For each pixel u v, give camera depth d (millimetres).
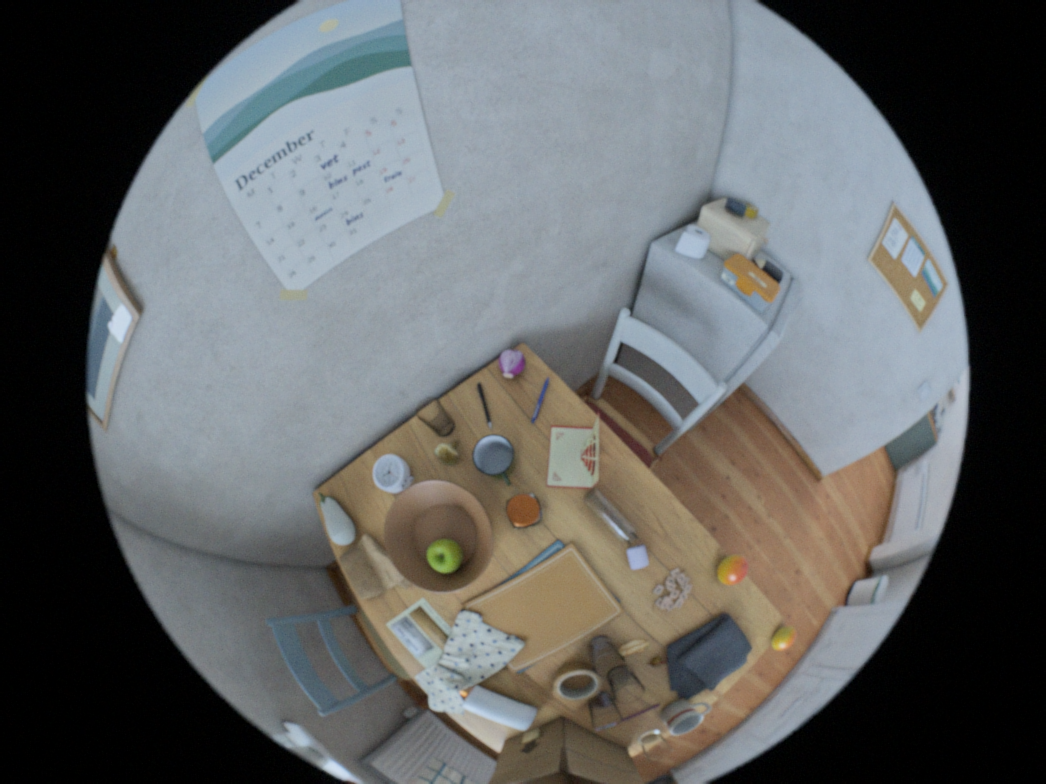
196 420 248
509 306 695
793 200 584
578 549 517
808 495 1000
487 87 262
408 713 459
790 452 1173
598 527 538
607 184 577
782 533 939
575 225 627
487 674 350
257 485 451
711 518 1094
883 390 480
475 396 730
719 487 1169
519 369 714
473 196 418
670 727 160
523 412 696
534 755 145
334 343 433
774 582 796
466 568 488
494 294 632
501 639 406
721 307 779
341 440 600
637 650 359
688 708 197
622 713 259
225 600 270
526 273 648
